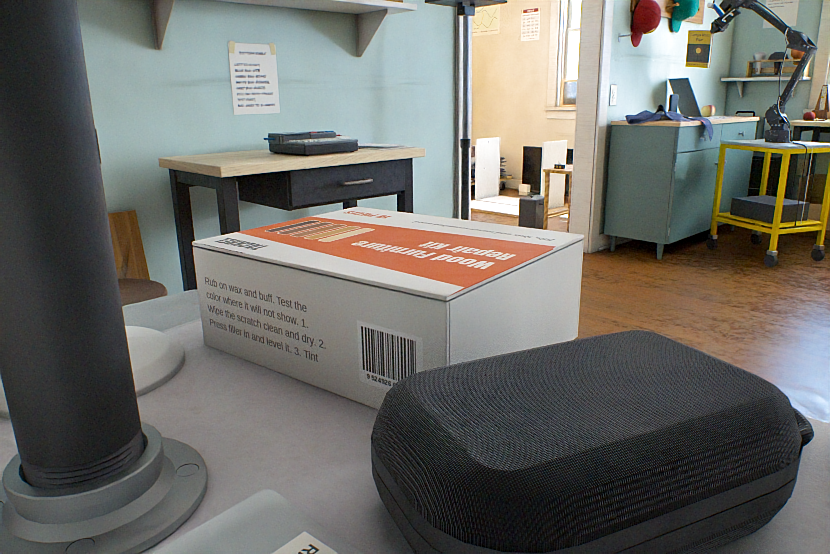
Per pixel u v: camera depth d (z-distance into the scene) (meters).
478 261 0.320
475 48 6.244
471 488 0.170
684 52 3.999
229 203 1.573
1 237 0.187
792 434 0.203
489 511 0.167
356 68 2.261
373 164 1.859
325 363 0.325
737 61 4.493
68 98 0.190
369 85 2.316
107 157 1.736
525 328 0.333
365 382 0.309
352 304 0.302
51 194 0.189
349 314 0.304
